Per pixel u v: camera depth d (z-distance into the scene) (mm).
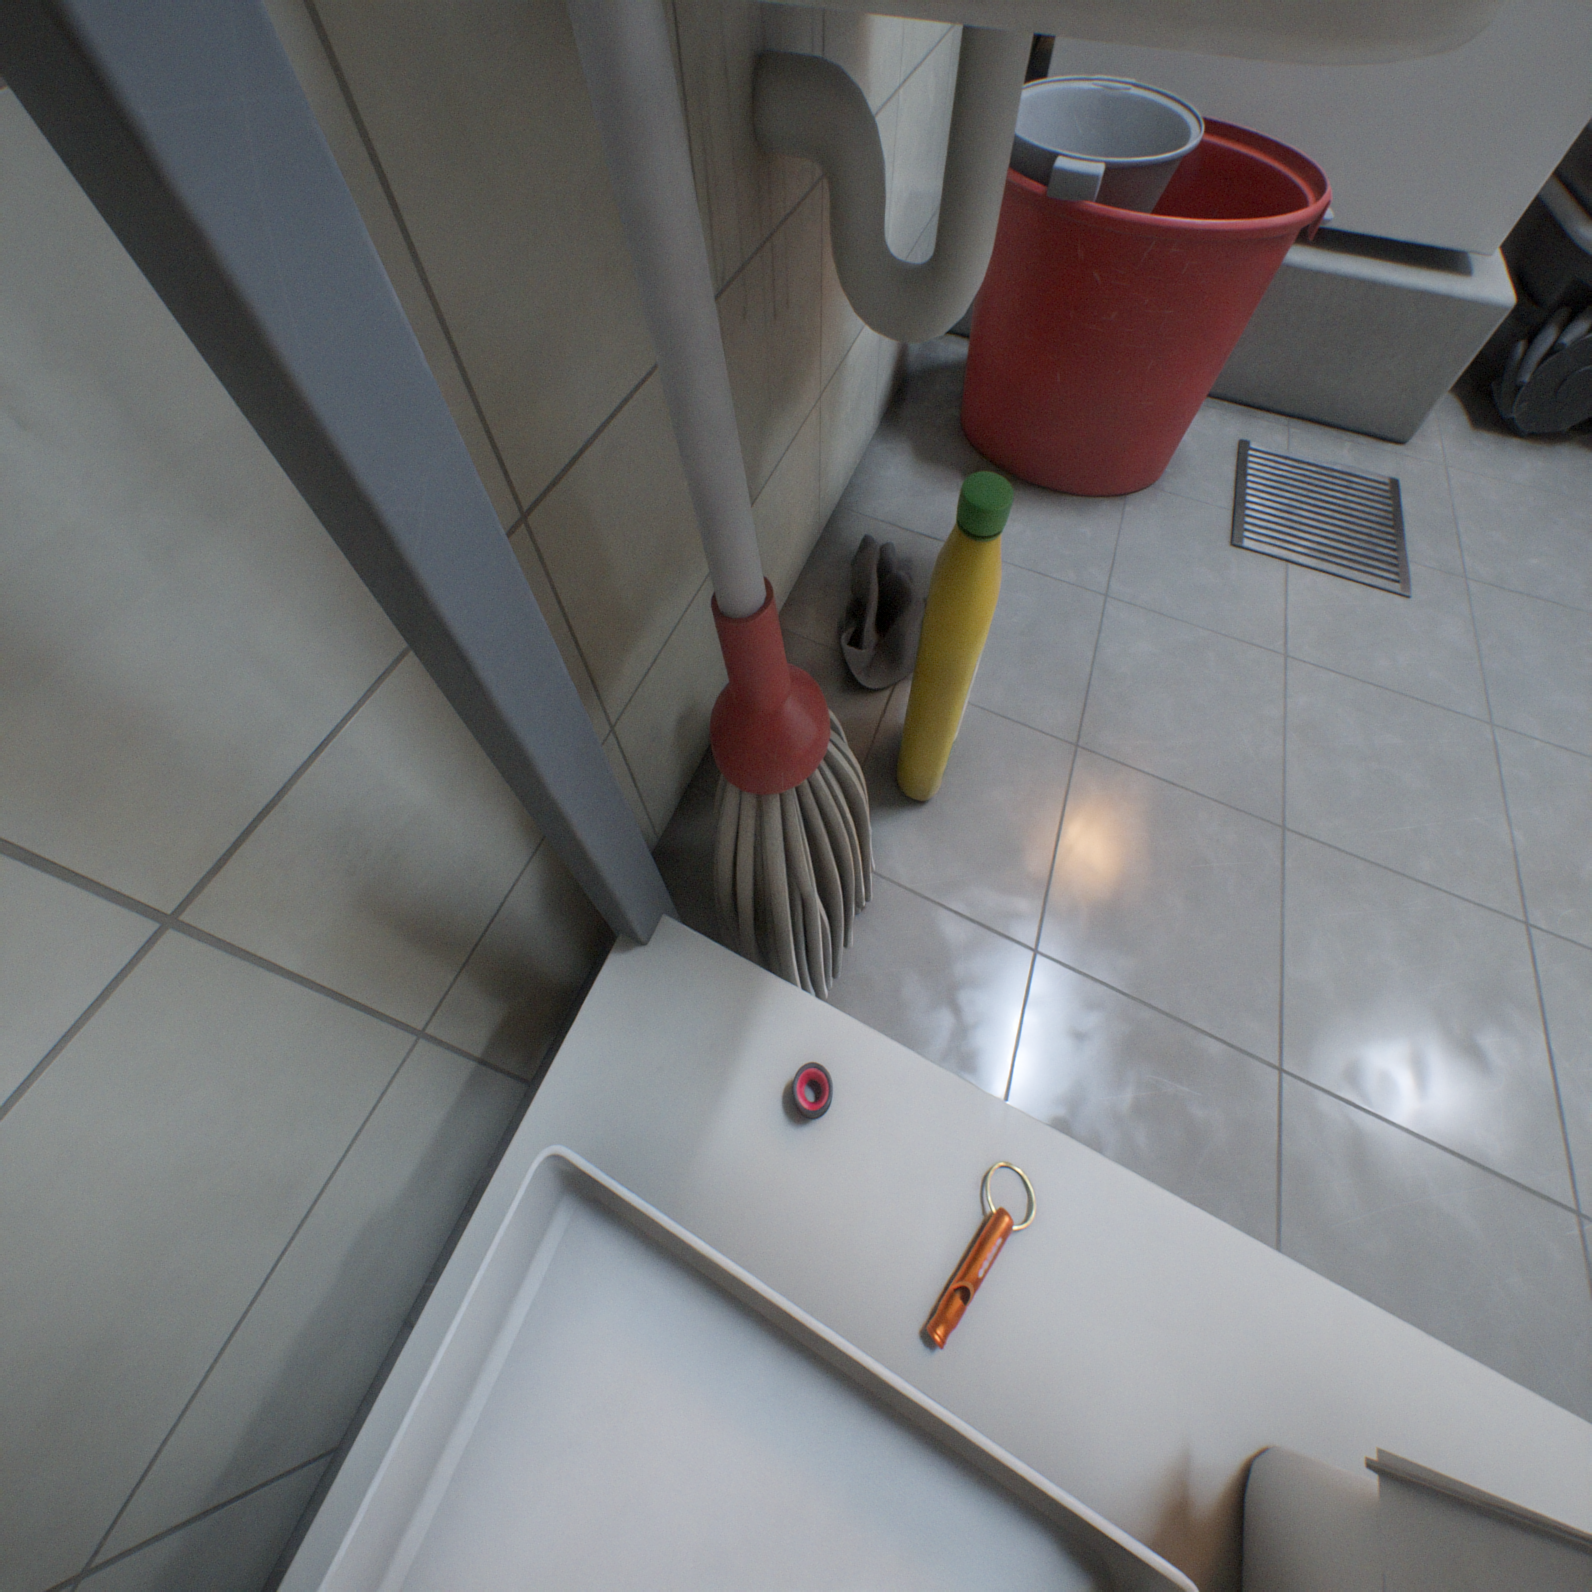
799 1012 322
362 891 269
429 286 221
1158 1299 264
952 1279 269
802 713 300
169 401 165
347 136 185
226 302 100
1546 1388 370
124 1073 202
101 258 147
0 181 131
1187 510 748
